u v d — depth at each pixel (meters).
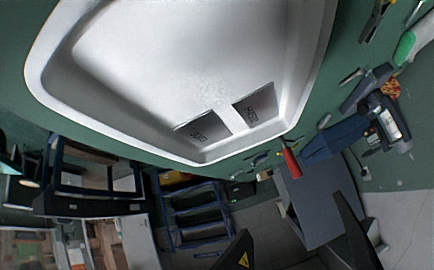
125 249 2.045
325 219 0.604
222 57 0.079
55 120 0.072
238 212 2.478
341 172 0.663
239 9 0.055
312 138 0.452
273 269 1.850
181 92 0.095
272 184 2.481
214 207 2.642
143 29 0.051
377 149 0.189
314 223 0.619
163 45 0.062
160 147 0.114
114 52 0.054
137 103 0.089
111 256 6.079
